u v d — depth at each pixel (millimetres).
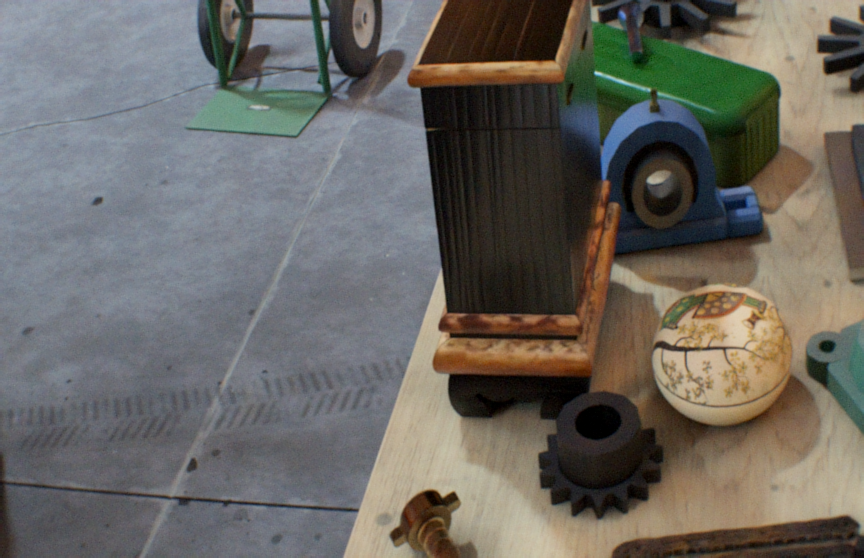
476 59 842
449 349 922
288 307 2894
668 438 902
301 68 3809
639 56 1185
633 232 1070
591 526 851
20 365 2881
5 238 3333
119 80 3960
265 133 3522
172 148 3556
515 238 882
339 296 2896
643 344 985
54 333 2958
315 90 3683
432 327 1042
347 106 3586
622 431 865
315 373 2699
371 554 863
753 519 831
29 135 3778
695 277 1039
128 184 3442
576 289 901
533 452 914
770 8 1384
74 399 2754
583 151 929
